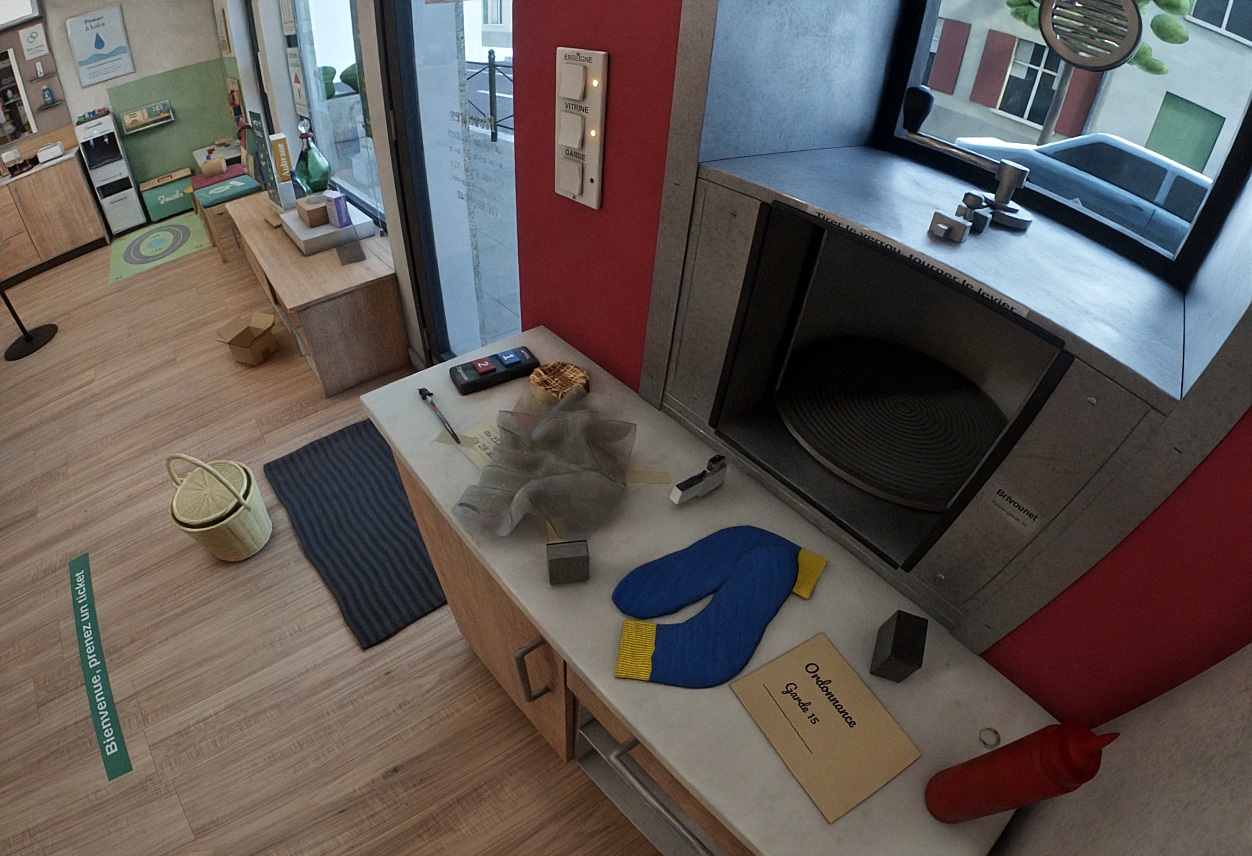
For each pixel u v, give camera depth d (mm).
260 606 1451
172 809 976
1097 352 294
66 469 1771
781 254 519
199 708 1193
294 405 2111
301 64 2192
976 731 420
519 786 1151
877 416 679
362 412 2093
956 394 724
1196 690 269
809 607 530
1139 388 277
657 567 555
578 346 832
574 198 657
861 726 431
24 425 1946
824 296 744
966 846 339
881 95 610
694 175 506
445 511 611
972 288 353
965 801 326
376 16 1214
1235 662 243
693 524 606
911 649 446
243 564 1551
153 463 1833
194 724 1157
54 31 2415
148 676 1231
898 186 511
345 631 1423
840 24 479
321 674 1321
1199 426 246
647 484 648
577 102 567
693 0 394
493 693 1327
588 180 622
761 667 479
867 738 422
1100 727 370
